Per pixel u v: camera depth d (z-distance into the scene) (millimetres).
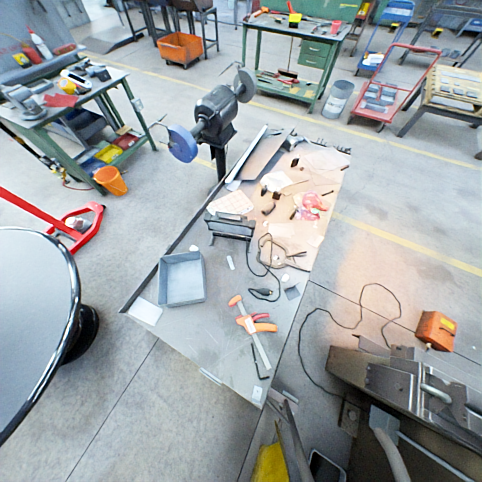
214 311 784
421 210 2092
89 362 1387
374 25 5250
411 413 685
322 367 1380
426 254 1829
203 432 1207
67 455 1154
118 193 2120
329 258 1803
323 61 2458
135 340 1458
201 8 3460
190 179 2304
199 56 3957
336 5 2417
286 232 966
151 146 2499
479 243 1893
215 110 1168
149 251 1828
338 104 2754
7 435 666
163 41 3683
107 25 5115
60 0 4603
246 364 695
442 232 1954
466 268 1761
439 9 3249
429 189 2247
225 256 905
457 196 2195
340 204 2127
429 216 2053
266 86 3069
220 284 839
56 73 1750
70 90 1559
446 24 5148
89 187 2230
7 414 689
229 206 1026
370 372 922
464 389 591
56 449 1166
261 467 852
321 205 1040
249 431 1211
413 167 2432
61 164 1884
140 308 783
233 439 1193
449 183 2297
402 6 3206
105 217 2021
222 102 1200
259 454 971
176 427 1218
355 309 1578
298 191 1112
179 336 738
